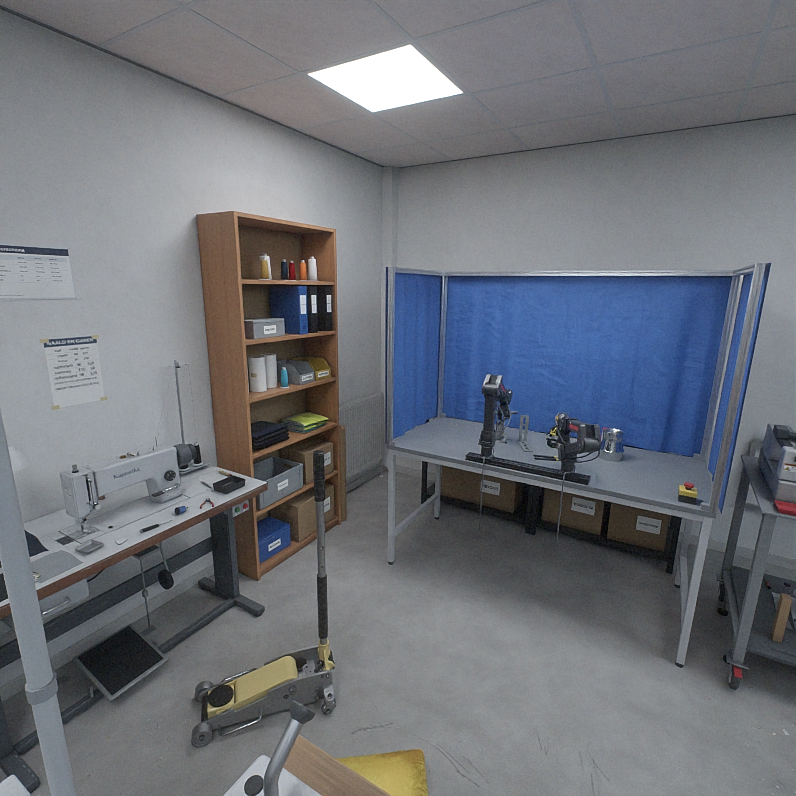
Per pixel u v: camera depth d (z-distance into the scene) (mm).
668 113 2572
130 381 2264
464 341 3214
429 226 3815
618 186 3073
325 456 3225
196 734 1774
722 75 2111
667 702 2008
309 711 712
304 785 731
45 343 1934
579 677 2131
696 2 1578
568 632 2410
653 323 2625
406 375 2933
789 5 1588
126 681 1971
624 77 2144
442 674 2138
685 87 2241
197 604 2583
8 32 1703
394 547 3173
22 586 333
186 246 2422
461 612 2547
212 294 2492
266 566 2842
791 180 2634
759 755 1784
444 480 3711
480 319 3132
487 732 1862
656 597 2694
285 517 3104
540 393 3012
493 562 3015
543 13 1653
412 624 2452
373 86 2280
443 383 3340
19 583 332
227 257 2377
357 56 1977
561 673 2152
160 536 1879
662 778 1695
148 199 2221
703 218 2874
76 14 1699
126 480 1957
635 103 2441
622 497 2162
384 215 3897
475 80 2194
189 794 1621
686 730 1882
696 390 2576
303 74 2152
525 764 1739
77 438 2092
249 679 1959
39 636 348
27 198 1817
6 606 1448
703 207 2863
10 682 1982
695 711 1967
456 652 2268
